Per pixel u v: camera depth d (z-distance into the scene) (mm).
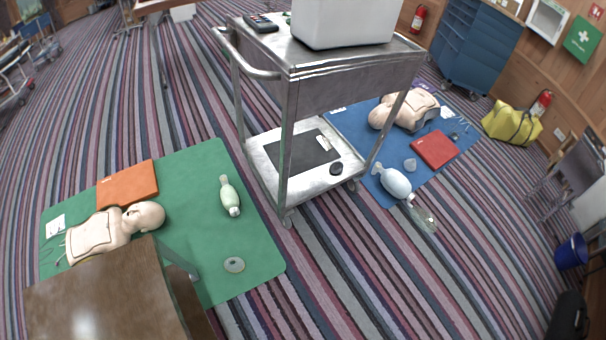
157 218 910
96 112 1492
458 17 1660
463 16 1575
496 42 1451
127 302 424
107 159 1214
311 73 445
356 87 554
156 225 917
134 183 1088
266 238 1022
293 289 895
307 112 533
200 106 1573
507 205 1234
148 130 1393
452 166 1412
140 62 2014
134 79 1798
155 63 1989
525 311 756
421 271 961
